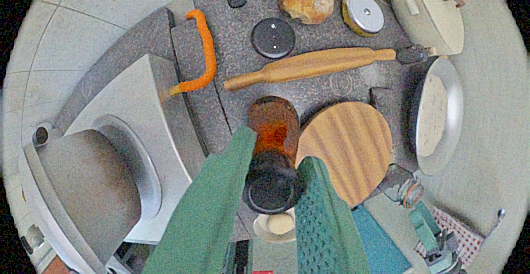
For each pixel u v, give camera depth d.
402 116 0.290
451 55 0.233
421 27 0.177
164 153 0.182
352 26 0.226
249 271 0.648
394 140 0.303
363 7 0.203
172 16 0.237
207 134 0.278
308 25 0.239
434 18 0.134
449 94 0.261
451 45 0.144
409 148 0.313
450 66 0.207
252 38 0.230
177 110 0.208
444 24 0.127
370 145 0.256
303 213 0.066
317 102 0.274
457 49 0.144
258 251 1.444
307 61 0.218
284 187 0.070
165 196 0.198
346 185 0.273
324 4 0.185
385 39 0.246
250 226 0.336
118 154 0.139
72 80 0.183
